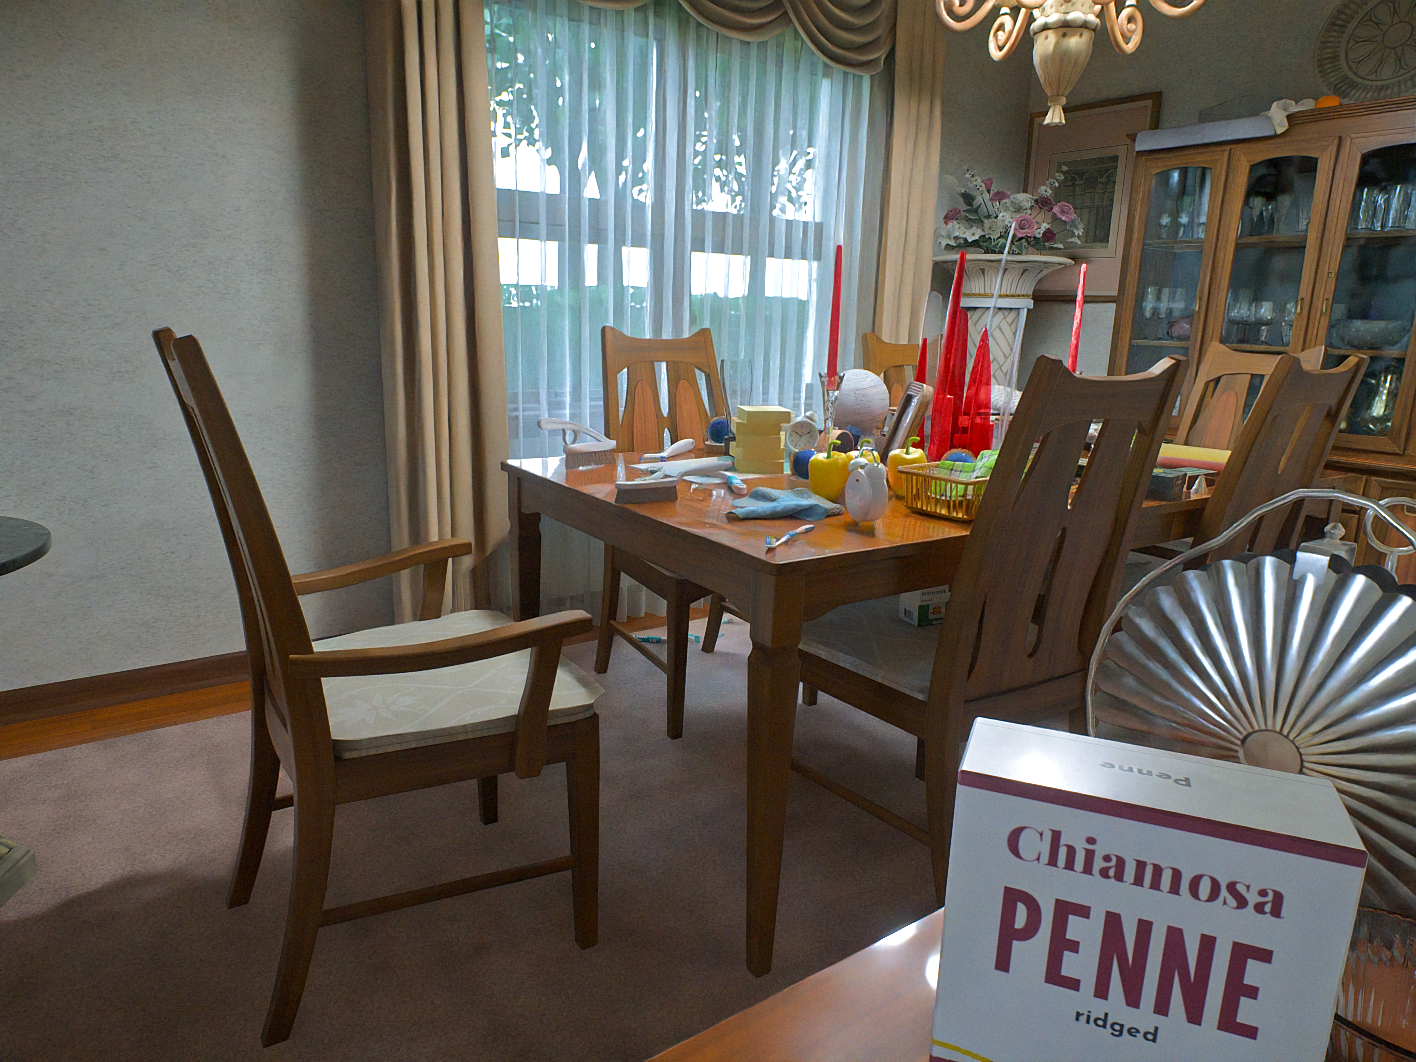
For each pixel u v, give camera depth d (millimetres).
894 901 1812
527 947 1650
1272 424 1968
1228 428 3147
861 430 2543
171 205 2461
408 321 2632
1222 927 312
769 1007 484
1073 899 329
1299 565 452
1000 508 1494
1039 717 1757
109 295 2421
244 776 2210
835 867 1918
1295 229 3492
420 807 2098
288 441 2749
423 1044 1428
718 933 1703
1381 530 3036
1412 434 2973
